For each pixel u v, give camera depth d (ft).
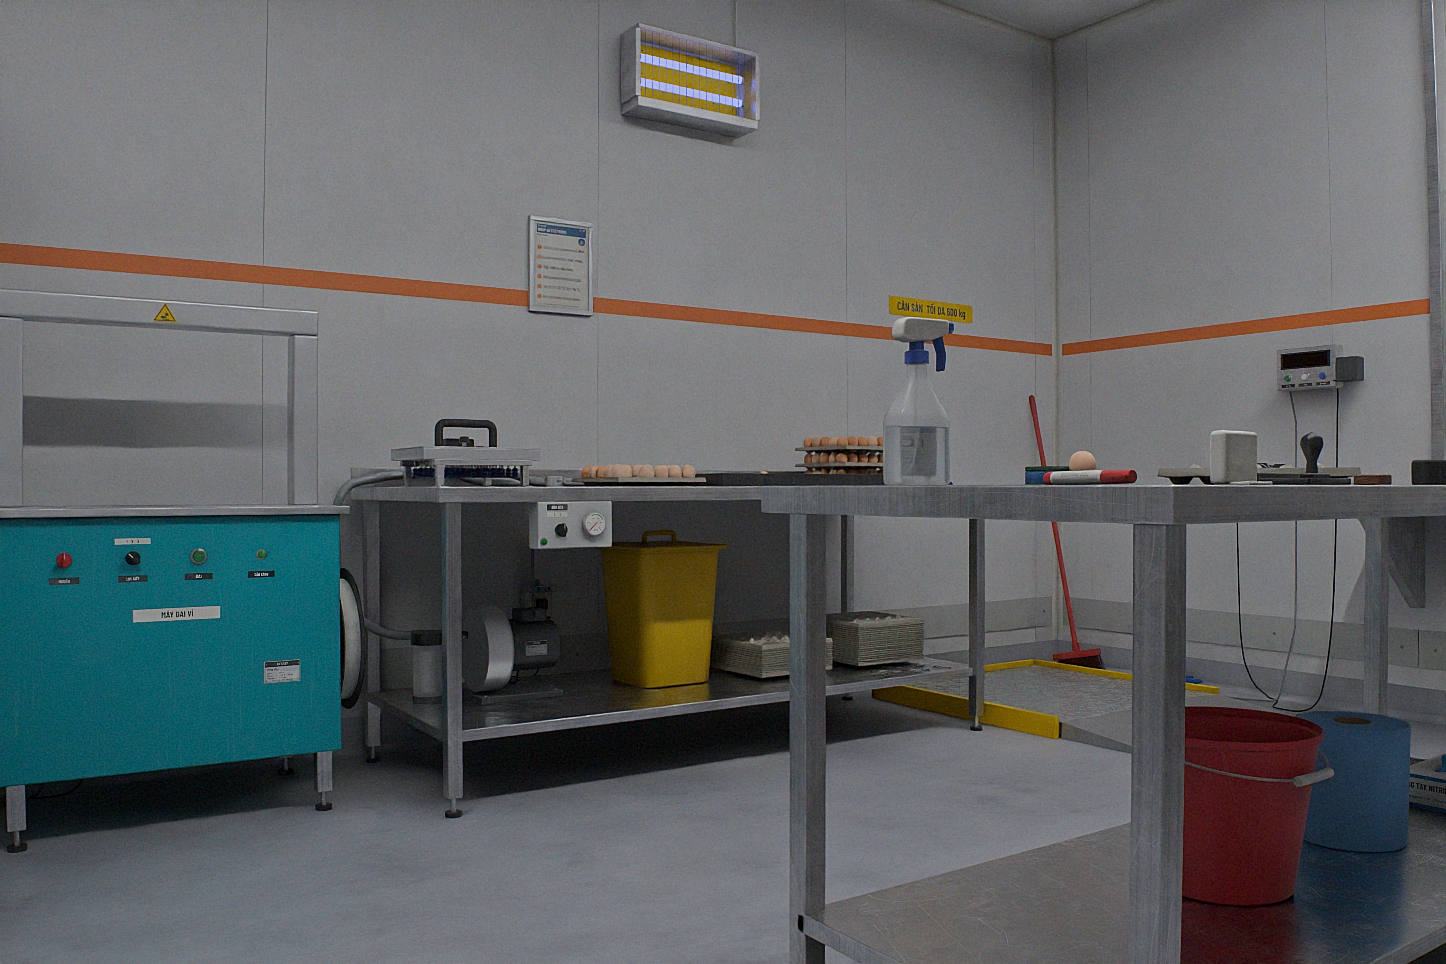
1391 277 13.461
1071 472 4.485
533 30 12.905
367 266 11.878
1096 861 6.194
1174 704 3.842
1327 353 13.784
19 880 7.807
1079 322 17.418
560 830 9.215
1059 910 5.474
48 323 10.239
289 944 6.816
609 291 13.456
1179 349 15.954
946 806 9.885
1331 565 14.116
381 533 11.969
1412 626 13.270
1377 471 13.627
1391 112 13.416
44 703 8.477
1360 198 13.763
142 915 7.225
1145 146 16.383
